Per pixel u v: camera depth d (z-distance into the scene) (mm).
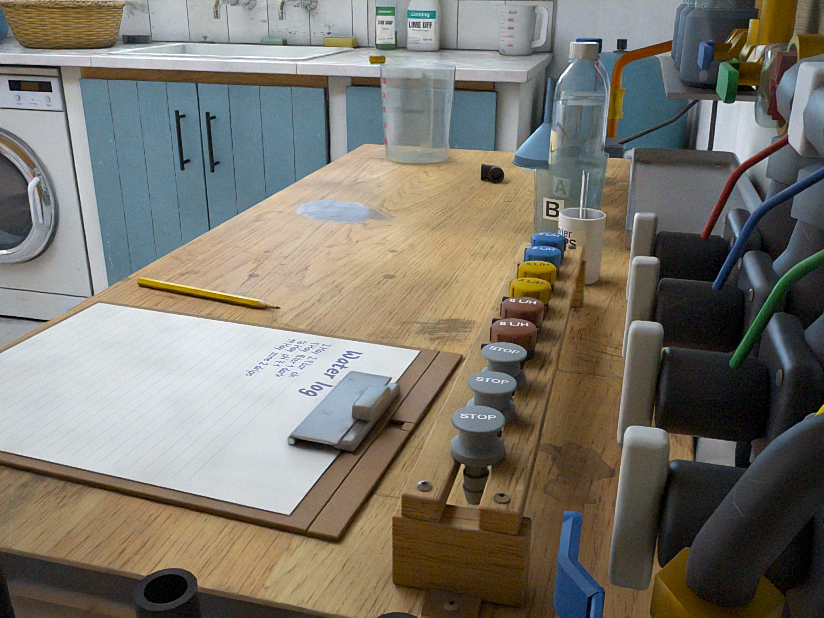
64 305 2682
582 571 227
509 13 2365
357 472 447
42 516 413
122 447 467
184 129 2312
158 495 425
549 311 545
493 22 2555
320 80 2180
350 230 898
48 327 631
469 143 2116
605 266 789
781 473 170
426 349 598
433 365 573
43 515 414
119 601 346
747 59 645
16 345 597
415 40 2532
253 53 2653
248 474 443
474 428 363
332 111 2203
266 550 390
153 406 513
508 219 945
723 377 303
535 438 392
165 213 2428
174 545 393
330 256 812
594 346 614
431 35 2512
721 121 1679
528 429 400
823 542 213
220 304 688
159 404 515
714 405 302
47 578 354
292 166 2268
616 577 252
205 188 2366
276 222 926
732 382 301
